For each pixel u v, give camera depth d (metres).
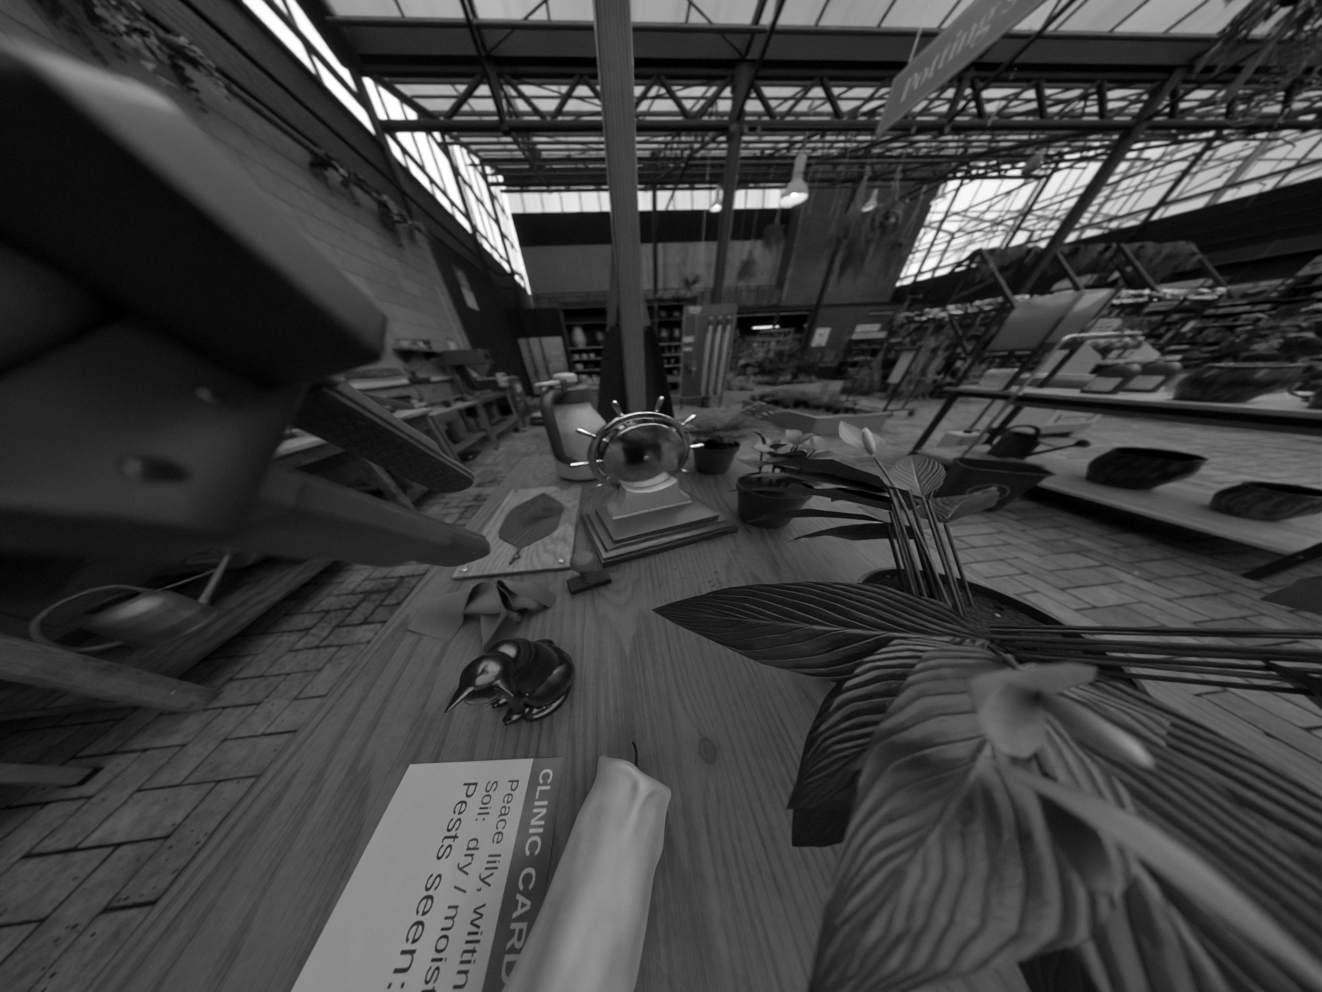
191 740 0.825
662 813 0.142
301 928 0.130
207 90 1.683
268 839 0.156
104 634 0.889
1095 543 1.424
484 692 0.147
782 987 0.113
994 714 0.055
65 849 0.640
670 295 6.647
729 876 0.138
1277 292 5.310
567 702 0.212
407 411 2.119
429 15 2.757
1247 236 5.620
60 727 0.871
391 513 0.075
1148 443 2.706
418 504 2.220
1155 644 0.128
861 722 0.088
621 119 0.429
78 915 0.558
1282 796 0.060
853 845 0.060
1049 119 3.684
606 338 0.708
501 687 0.149
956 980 0.113
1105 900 0.052
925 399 5.410
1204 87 4.163
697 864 0.142
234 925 0.132
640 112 4.614
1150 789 0.063
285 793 0.173
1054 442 2.856
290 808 0.167
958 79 3.406
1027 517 1.663
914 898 0.055
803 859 0.141
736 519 0.439
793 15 2.922
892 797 0.065
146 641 0.941
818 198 8.752
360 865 0.146
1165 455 1.578
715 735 0.190
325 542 0.066
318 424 0.088
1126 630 0.141
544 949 0.105
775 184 9.078
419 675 0.237
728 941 0.123
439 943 0.125
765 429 3.919
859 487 0.226
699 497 0.514
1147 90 3.604
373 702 0.219
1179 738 0.071
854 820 0.062
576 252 9.502
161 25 1.443
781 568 0.334
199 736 0.831
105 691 0.739
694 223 9.316
